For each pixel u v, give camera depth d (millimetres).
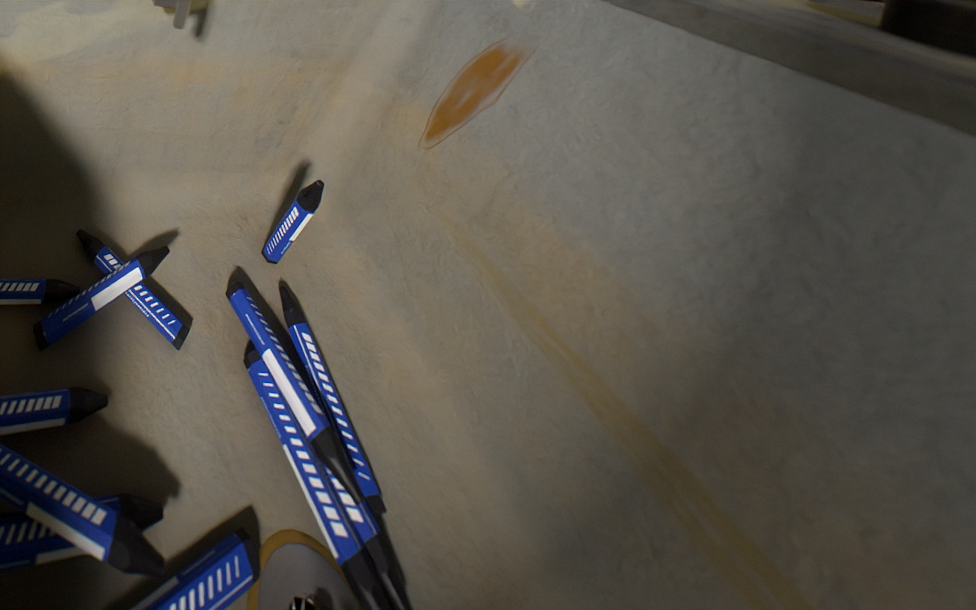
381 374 277
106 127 344
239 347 284
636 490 176
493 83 251
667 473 168
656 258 178
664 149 179
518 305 226
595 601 184
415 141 301
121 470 224
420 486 231
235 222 372
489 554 209
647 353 177
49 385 251
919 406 123
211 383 264
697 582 158
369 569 189
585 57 209
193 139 365
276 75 339
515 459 220
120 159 366
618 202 191
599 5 206
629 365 182
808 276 143
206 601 182
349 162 363
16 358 261
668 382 171
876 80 135
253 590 194
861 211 135
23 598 183
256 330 273
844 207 138
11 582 186
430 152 288
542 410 211
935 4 148
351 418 257
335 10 313
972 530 114
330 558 206
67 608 182
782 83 152
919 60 132
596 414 191
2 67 300
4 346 266
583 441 194
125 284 286
